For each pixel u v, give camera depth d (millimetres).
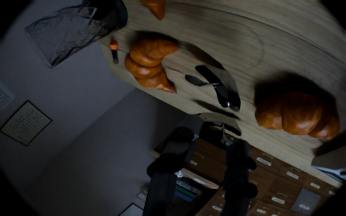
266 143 293
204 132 1807
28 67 939
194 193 1386
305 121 135
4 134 940
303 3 84
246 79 208
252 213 1047
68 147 1819
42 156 1503
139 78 284
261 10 119
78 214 1257
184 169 1274
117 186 1549
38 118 1270
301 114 137
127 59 253
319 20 87
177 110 2179
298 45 125
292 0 89
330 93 134
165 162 77
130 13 220
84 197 1420
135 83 421
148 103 2253
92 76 1629
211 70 201
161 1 152
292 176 1234
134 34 261
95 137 1927
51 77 1201
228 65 208
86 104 1788
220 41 184
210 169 1291
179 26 198
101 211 1329
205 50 210
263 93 208
